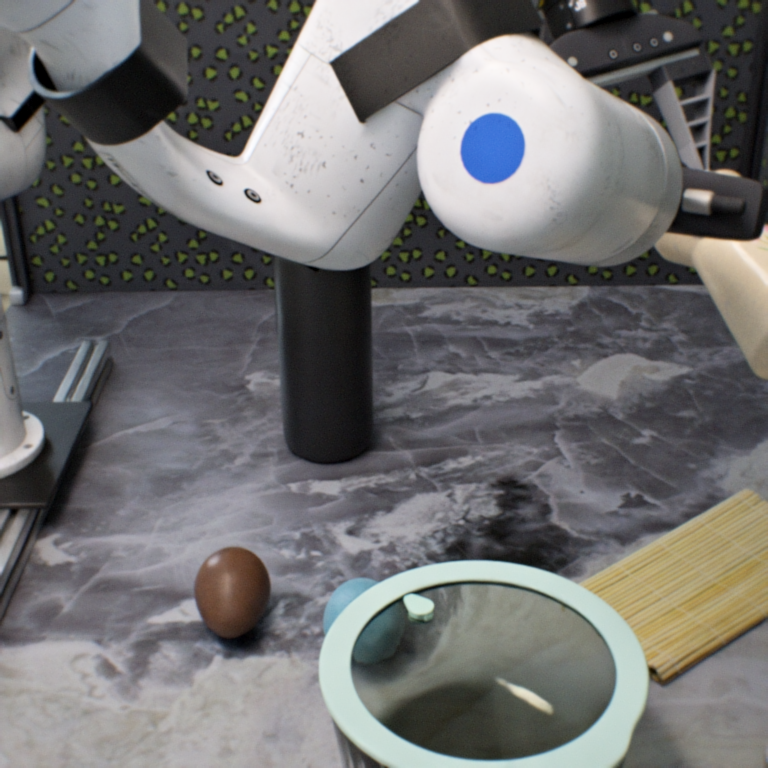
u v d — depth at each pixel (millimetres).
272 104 484
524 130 428
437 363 1301
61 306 1447
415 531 1027
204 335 1371
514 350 1326
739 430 1167
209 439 1167
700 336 1351
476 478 1099
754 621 907
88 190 1420
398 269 1468
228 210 453
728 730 815
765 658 878
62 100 415
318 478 1103
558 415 1198
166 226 1442
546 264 1464
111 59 400
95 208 1431
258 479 1103
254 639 906
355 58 457
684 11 1314
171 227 1442
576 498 1068
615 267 1465
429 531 1027
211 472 1114
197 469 1119
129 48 400
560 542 1010
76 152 1397
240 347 1342
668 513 1045
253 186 475
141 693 856
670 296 1448
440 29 443
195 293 1475
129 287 1481
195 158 456
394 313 1415
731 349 1321
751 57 1339
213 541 1018
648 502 1060
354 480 1099
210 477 1107
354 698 710
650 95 1361
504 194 433
